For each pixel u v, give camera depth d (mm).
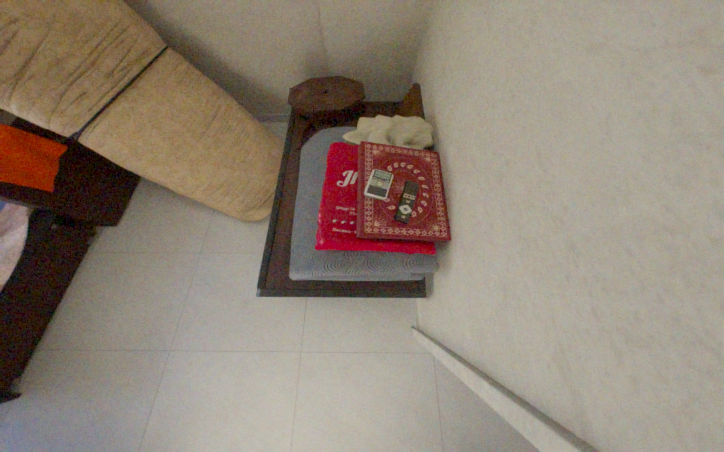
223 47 1213
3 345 1011
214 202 1237
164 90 1007
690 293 189
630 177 233
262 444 968
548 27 338
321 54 1246
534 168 363
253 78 1391
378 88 1348
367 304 1199
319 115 1109
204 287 1239
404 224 676
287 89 1466
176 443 971
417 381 1058
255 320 1169
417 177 750
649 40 218
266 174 1273
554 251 323
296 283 865
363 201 671
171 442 972
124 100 931
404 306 1194
